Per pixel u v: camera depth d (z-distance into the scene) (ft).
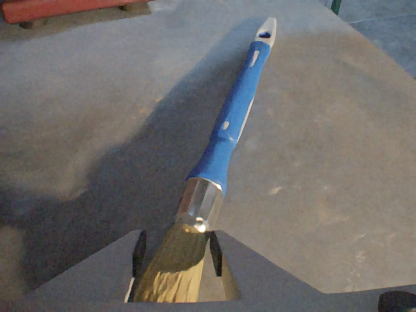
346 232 0.577
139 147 0.668
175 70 0.856
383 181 0.664
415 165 0.702
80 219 0.544
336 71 0.920
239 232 0.560
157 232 0.545
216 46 0.951
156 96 0.780
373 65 0.962
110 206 0.568
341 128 0.762
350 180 0.659
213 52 0.928
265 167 0.664
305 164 0.678
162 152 0.665
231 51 0.940
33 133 0.664
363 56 0.991
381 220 0.599
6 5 0.841
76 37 0.927
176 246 0.458
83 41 0.915
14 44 0.881
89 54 0.874
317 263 0.532
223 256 0.404
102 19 1.008
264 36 0.989
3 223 0.519
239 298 0.290
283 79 0.870
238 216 0.582
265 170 0.658
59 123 0.691
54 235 0.518
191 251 0.460
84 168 0.618
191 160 0.658
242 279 0.321
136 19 1.023
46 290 0.265
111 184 0.600
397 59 6.546
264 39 0.938
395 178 0.672
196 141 0.694
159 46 0.927
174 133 0.704
